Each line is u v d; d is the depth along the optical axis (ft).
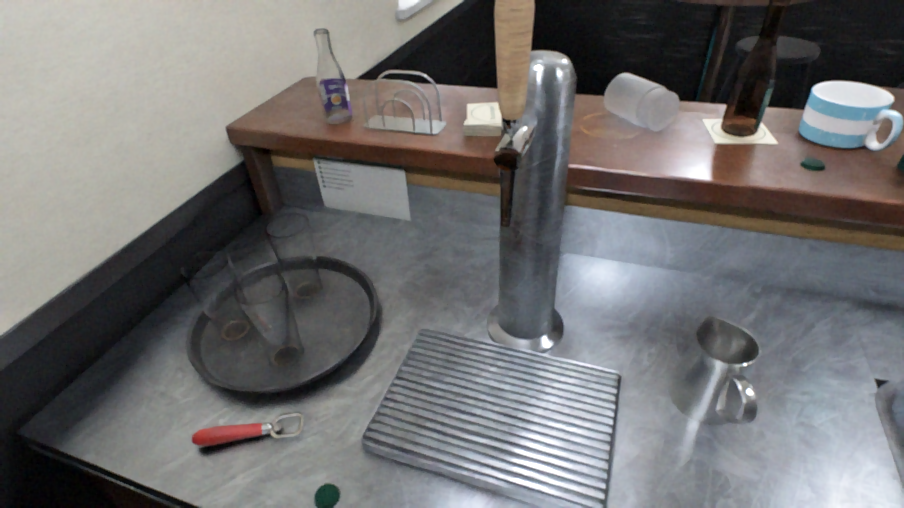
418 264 3.019
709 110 2.940
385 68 5.029
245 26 3.214
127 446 2.162
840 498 1.816
